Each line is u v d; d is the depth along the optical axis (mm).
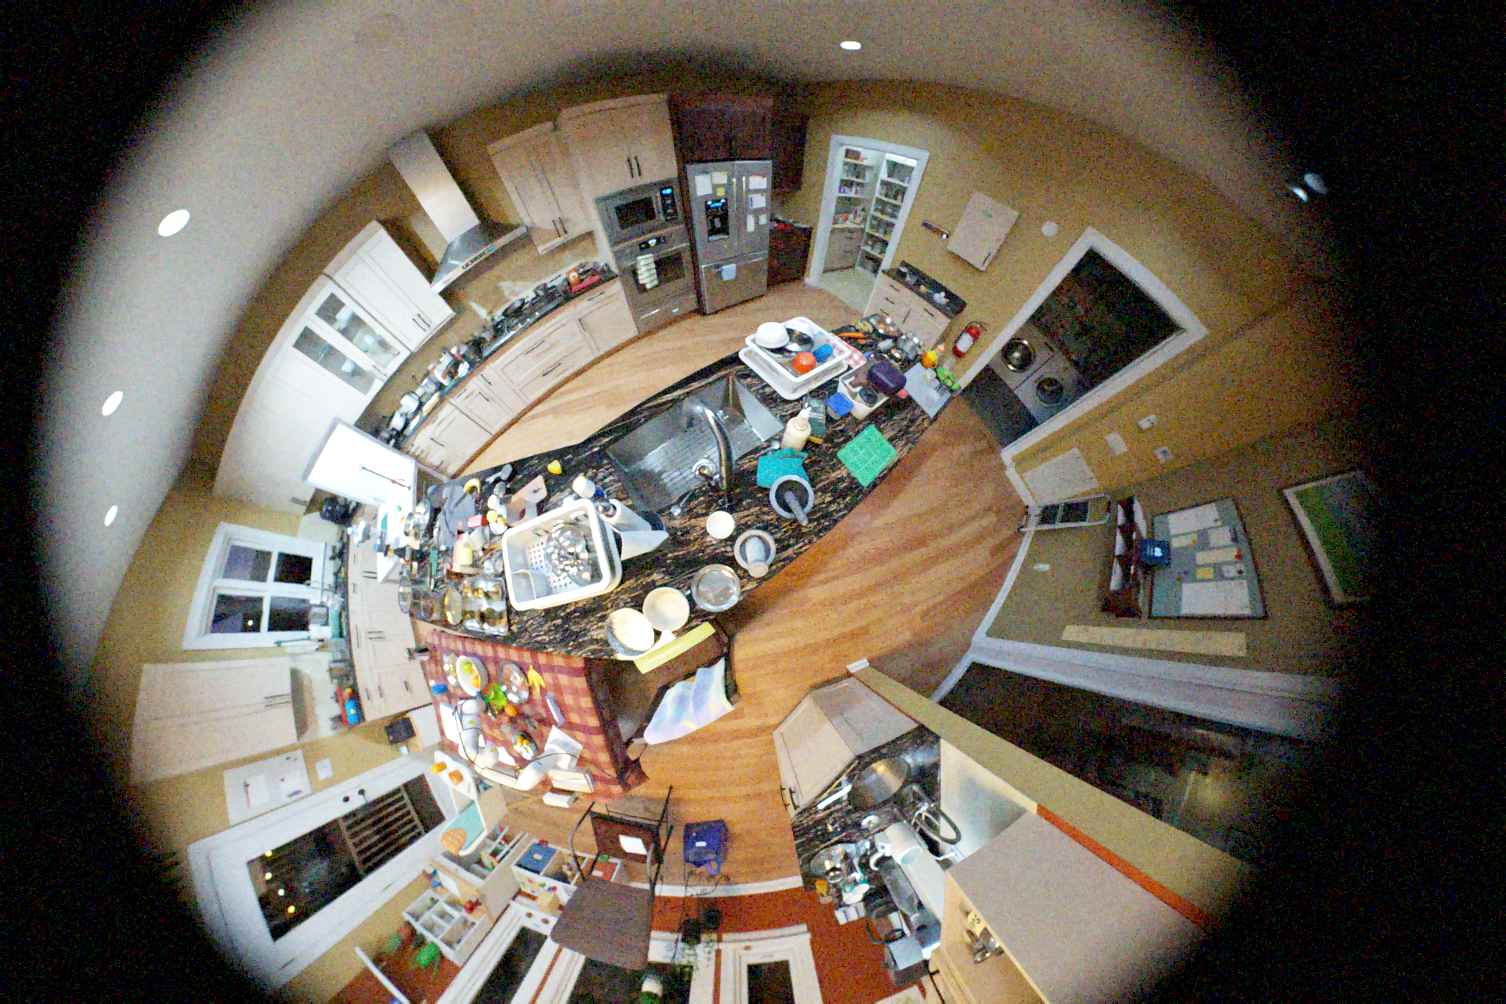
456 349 1592
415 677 1167
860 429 1004
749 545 789
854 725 761
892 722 661
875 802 422
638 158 915
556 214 1139
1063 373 1218
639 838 613
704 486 970
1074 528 856
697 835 774
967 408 2014
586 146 689
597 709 818
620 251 1562
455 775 503
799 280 2983
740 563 776
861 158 1475
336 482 893
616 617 809
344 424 779
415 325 1028
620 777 671
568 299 1693
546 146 635
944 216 927
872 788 498
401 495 1411
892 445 966
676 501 958
